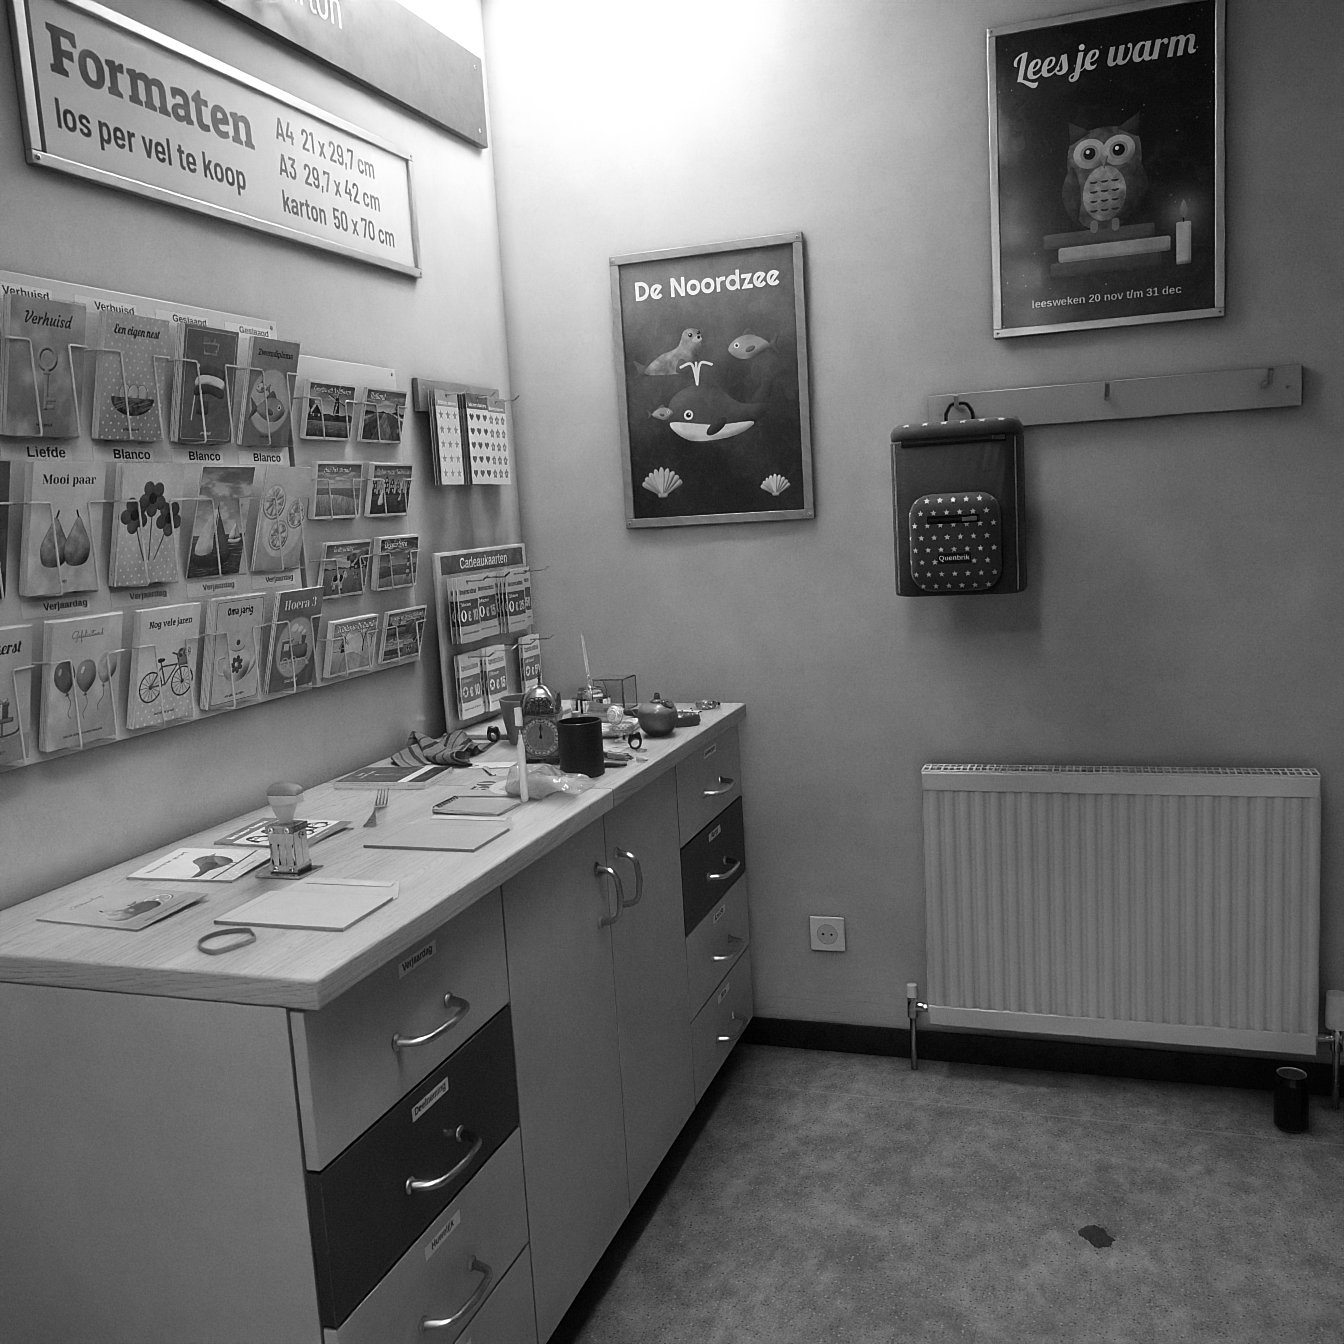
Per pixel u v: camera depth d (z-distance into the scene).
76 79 1.749
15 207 1.655
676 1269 2.205
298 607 2.130
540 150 2.937
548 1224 1.891
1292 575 2.552
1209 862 2.595
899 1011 2.968
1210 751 2.654
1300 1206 2.281
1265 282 2.488
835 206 2.737
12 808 1.640
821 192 2.742
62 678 1.656
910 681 2.841
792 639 2.916
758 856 3.026
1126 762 2.714
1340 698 2.557
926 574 2.562
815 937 2.999
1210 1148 2.495
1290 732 2.598
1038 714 2.759
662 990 2.395
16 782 1.647
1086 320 2.600
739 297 2.829
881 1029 2.981
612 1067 2.146
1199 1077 2.756
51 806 1.701
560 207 2.942
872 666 2.864
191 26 1.984
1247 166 2.468
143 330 1.786
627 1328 2.055
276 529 2.110
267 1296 1.389
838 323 2.773
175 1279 1.431
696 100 2.801
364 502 2.414
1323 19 2.390
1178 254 2.526
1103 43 2.512
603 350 2.960
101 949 1.439
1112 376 2.606
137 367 1.791
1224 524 2.579
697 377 2.889
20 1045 1.455
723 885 2.792
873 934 2.960
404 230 2.580
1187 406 2.554
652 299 2.896
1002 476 2.517
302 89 2.262
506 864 1.723
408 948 1.479
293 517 2.146
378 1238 1.447
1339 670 2.550
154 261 1.900
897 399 2.756
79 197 1.760
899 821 2.898
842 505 2.831
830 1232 2.288
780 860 3.009
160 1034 1.382
